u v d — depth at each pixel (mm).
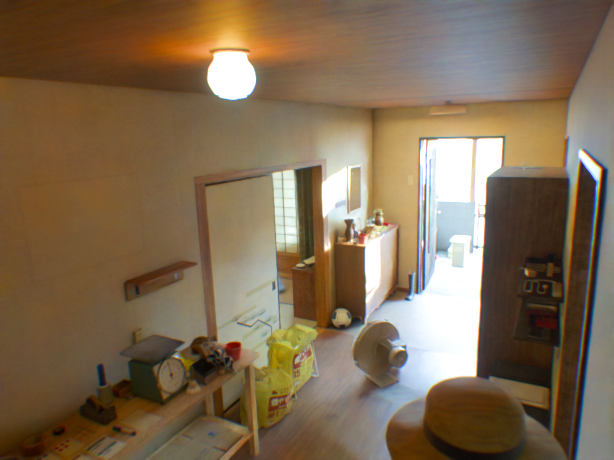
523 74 2485
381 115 5794
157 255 2797
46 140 2132
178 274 2944
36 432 2187
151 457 2803
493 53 1756
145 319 2748
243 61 1528
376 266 5278
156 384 2392
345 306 5176
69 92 2215
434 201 6556
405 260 6033
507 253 3290
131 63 1724
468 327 4975
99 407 2310
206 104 3088
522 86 3221
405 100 4379
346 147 5203
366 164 5793
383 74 2315
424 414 884
